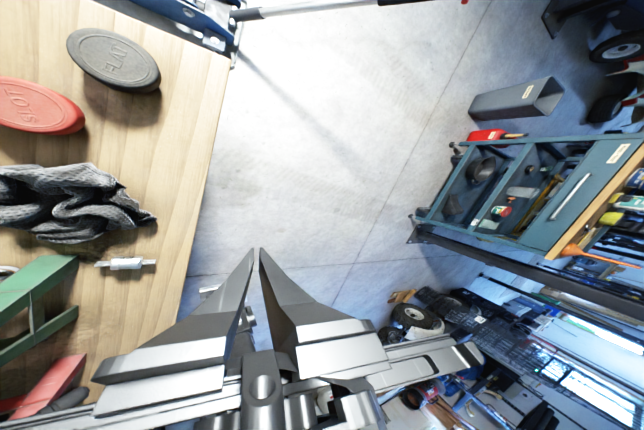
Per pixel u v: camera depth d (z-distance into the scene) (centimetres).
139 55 21.6
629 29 149.0
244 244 113.8
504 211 124.0
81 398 21.2
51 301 31.3
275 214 113.7
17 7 19.2
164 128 27.8
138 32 23.0
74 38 19.3
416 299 260.2
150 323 40.4
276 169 102.2
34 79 21.4
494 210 127.8
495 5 114.2
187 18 61.2
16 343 24.2
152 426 5.0
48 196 25.1
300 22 79.5
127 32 22.7
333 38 86.9
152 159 28.8
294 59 84.2
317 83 92.3
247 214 106.4
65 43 21.3
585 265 712.5
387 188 143.6
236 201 100.7
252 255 12.3
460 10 106.4
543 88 122.6
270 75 83.1
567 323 578.3
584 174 96.6
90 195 25.0
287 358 7.1
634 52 165.0
